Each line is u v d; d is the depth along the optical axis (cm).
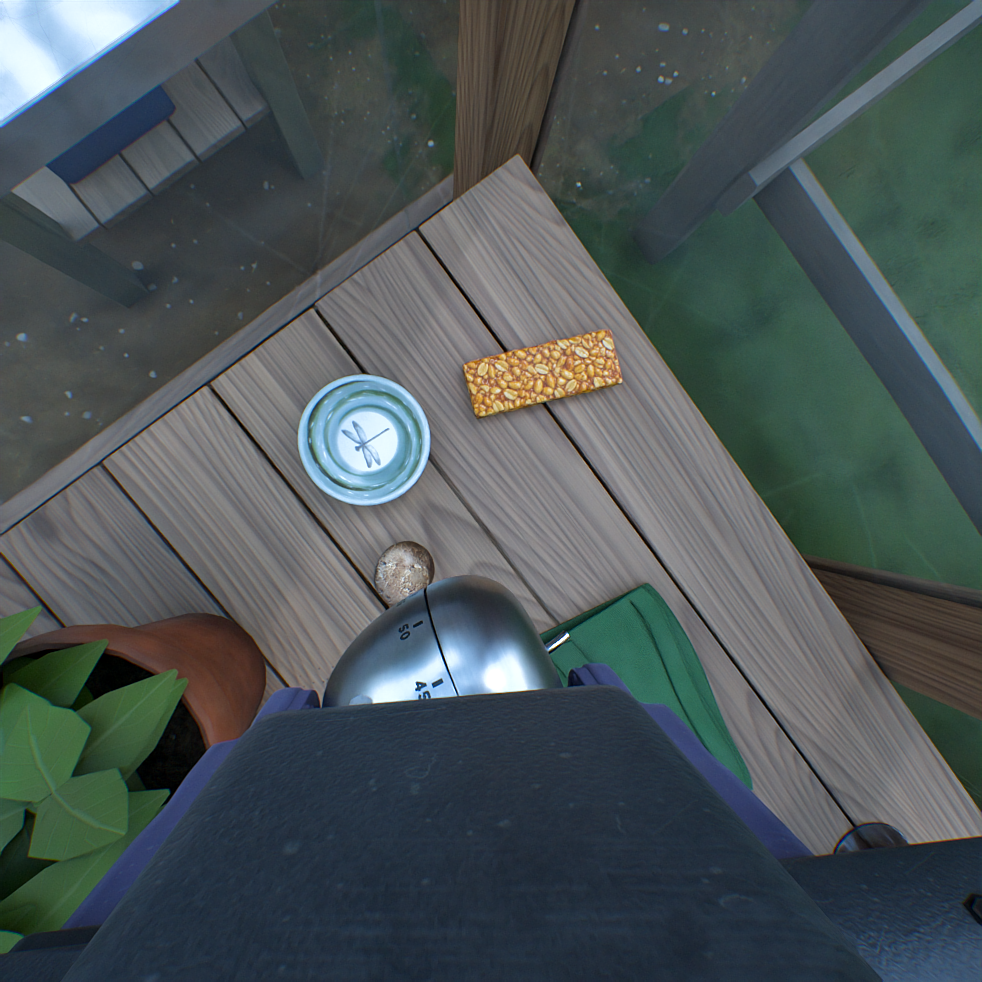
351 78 112.6
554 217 38.3
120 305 111.1
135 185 89.6
